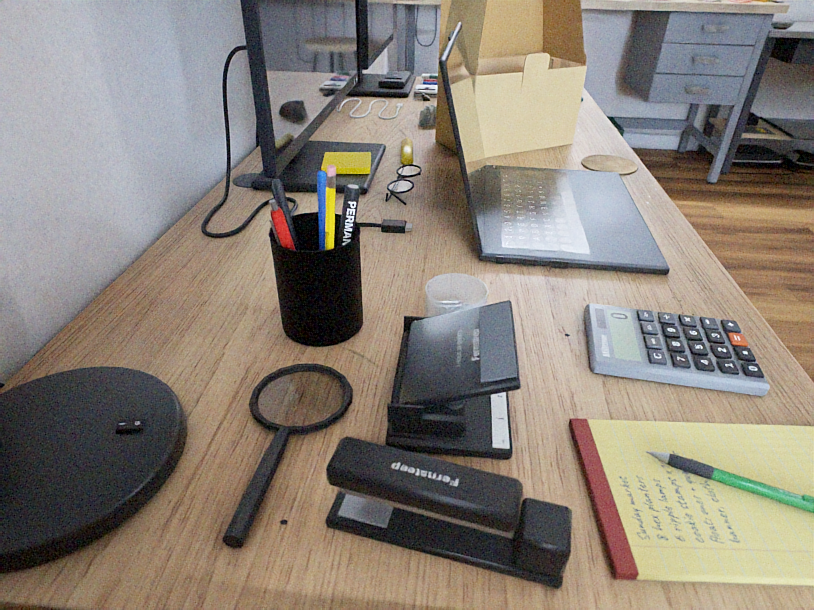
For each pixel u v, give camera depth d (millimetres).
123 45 618
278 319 545
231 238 692
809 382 478
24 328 501
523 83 925
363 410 441
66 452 370
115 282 599
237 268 629
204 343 511
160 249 665
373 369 484
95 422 393
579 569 331
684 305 578
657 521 351
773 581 322
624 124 3306
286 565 330
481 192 734
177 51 735
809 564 328
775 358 506
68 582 320
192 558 333
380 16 1310
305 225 520
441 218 753
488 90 902
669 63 2619
